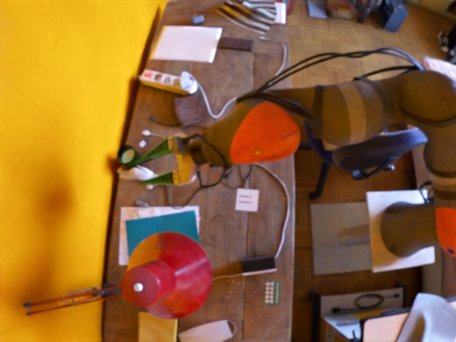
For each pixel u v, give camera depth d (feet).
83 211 2.317
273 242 2.759
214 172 2.990
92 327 2.245
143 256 1.446
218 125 1.705
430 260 2.903
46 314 1.574
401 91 1.562
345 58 6.543
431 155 1.635
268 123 1.536
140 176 1.998
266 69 3.454
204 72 3.427
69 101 2.003
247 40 3.589
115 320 2.447
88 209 2.413
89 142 2.411
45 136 1.718
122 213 2.826
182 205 2.869
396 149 2.741
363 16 6.725
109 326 2.420
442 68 4.478
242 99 1.725
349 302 4.340
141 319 2.433
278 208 2.873
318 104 1.538
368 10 6.467
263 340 2.434
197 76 3.405
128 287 1.074
